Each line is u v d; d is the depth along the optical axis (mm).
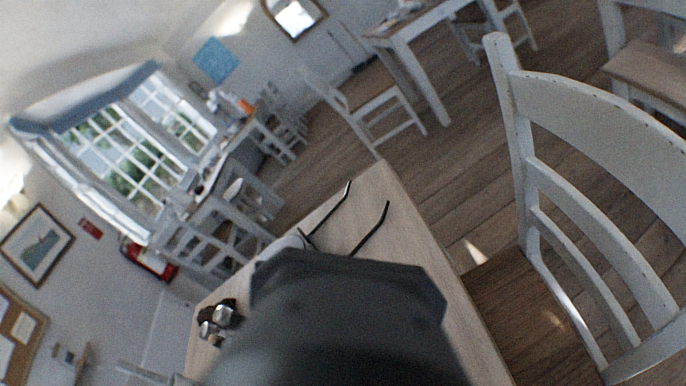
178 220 1493
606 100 141
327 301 67
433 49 2722
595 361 297
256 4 3192
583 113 178
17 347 485
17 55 671
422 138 1810
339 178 2214
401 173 1728
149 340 1206
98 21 1402
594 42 1144
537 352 373
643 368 150
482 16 1401
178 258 1689
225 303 528
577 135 203
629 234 624
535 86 230
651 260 517
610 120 146
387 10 3556
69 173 1553
